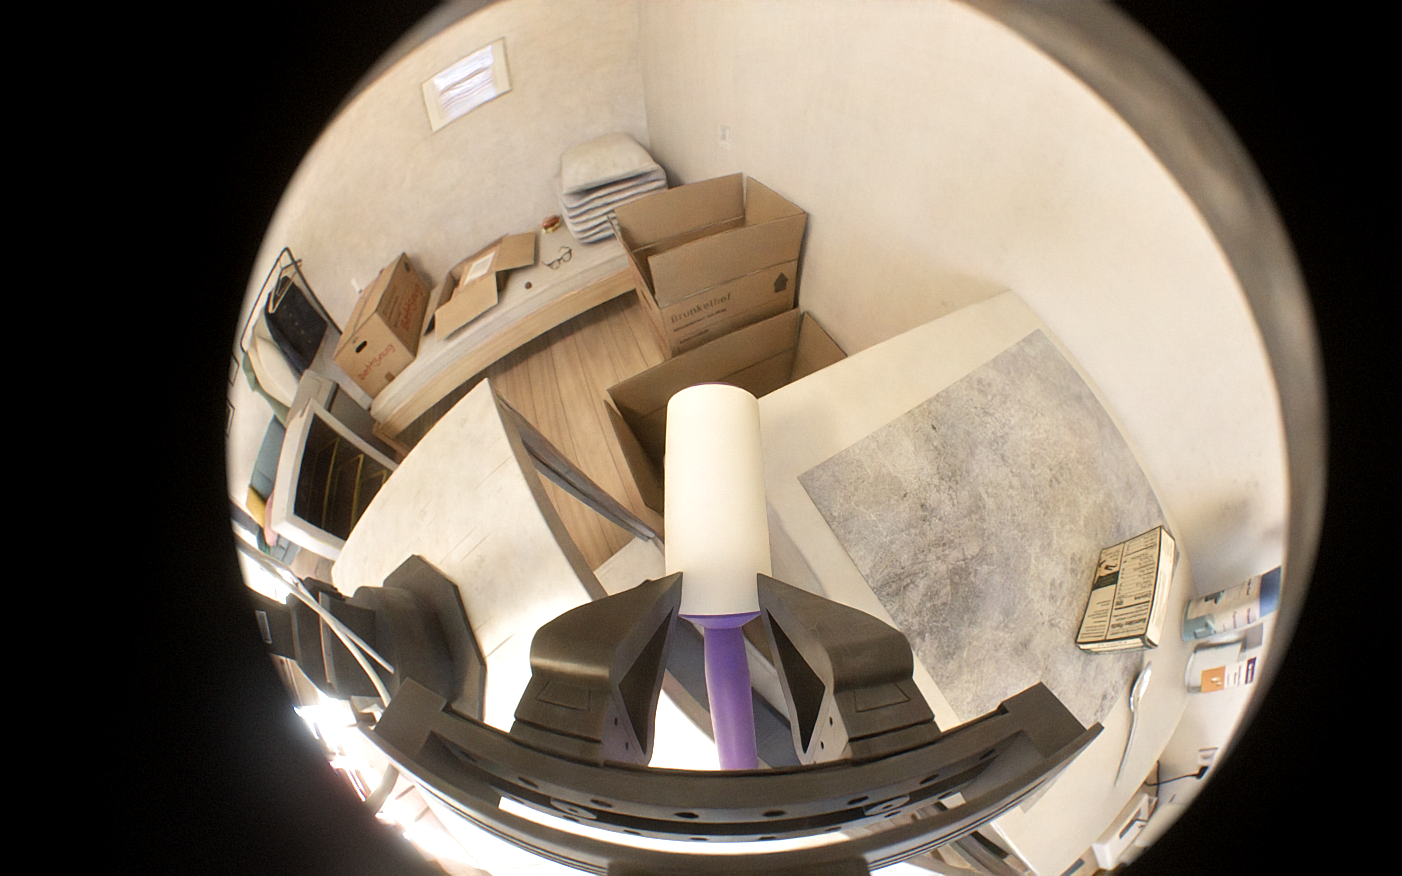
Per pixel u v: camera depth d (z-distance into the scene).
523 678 0.191
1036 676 0.190
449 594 0.203
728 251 0.709
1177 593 0.206
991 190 0.359
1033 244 0.353
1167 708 0.124
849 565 0.237
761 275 0.843
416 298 1.018
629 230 0.801
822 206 0.710
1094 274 0.289
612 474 1.235
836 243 0.747
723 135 0.855
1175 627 0.183
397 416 0.953
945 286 0.549
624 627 0.068
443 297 1.047
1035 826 0.101
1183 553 0.232
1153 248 0.186
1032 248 0.359
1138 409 0.302
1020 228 0.357
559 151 1.188
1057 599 0.221
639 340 1.537
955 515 0.256
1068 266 0.321
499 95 0.649
